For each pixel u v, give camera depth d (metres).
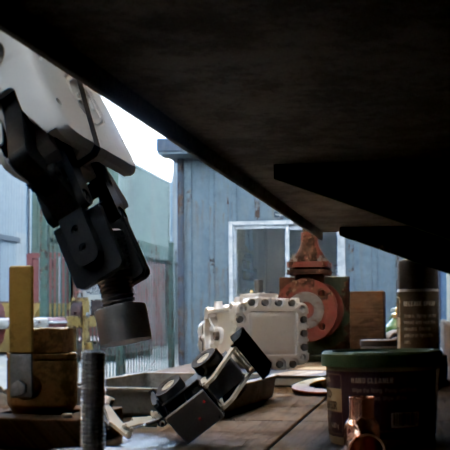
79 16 0.416
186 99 0.586
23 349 0.928
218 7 0.407
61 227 0.586
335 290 2.613
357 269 8.748
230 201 8.994
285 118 0.646
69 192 0.581
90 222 0.586
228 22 0.428
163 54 0.482
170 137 0.644
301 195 1.077
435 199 0.822
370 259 8.733
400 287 1.566
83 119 0.605
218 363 0.969
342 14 0.417
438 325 1.558
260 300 1.943
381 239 1.473
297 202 1.146
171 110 0.618
